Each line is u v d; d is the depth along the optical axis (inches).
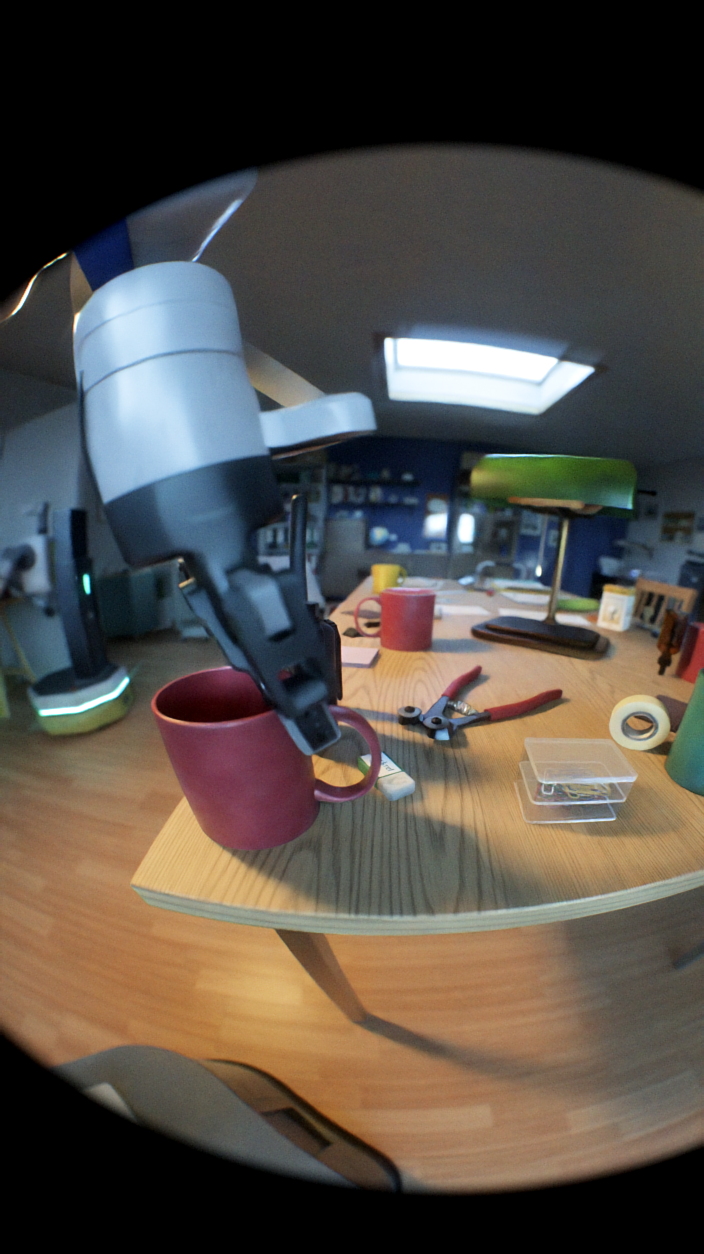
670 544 154.24
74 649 47.11
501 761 11.36
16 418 36.82
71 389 49.22
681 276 23.81
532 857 7.45
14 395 31.46
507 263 31.21
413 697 15.66
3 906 14.43
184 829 6.98
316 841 7.47
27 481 44.32
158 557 4.15
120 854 28.78
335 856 7.11
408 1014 18.77
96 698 49.85
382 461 164.50
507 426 133.11
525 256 28.49
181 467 3.55
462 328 57.41
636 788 10.01
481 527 183.70
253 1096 6.29
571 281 33.99
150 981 15.86
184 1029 12.56
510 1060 14.34
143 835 32.71
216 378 3.21
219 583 4.57
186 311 2.23
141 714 60.02
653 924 27.12
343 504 171.96
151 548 4.02
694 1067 10.04
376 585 41.55
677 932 25.53
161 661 88.76
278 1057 12.70
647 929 26.62
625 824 8.47
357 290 40.70
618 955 24.05
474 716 13.73
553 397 97.07
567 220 17.16
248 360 4.02
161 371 2.63
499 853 7.57
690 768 9.59
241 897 5.56
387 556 172.10
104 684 51.32
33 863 21.87
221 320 2.75
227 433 3.76
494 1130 7.59
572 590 203.45
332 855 7.12
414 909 5.94
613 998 19.38
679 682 19.76
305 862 6.80
